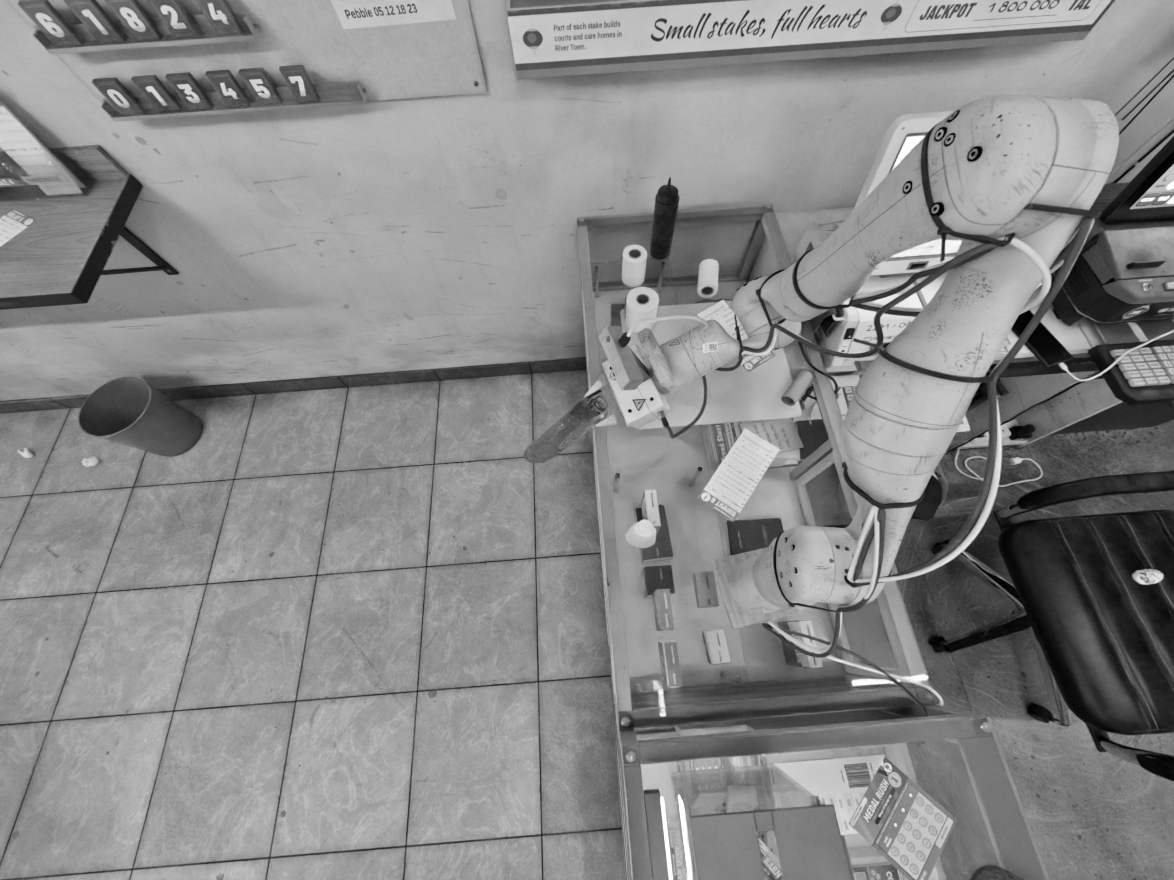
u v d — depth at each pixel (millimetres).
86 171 1021
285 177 1085
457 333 1678
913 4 816
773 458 929
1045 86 1021
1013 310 358
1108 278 988
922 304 963
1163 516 1170
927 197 332
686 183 1179
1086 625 1076
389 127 999
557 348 1812
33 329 1496
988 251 346
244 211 1159
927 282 362
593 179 1149
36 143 942
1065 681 1065
